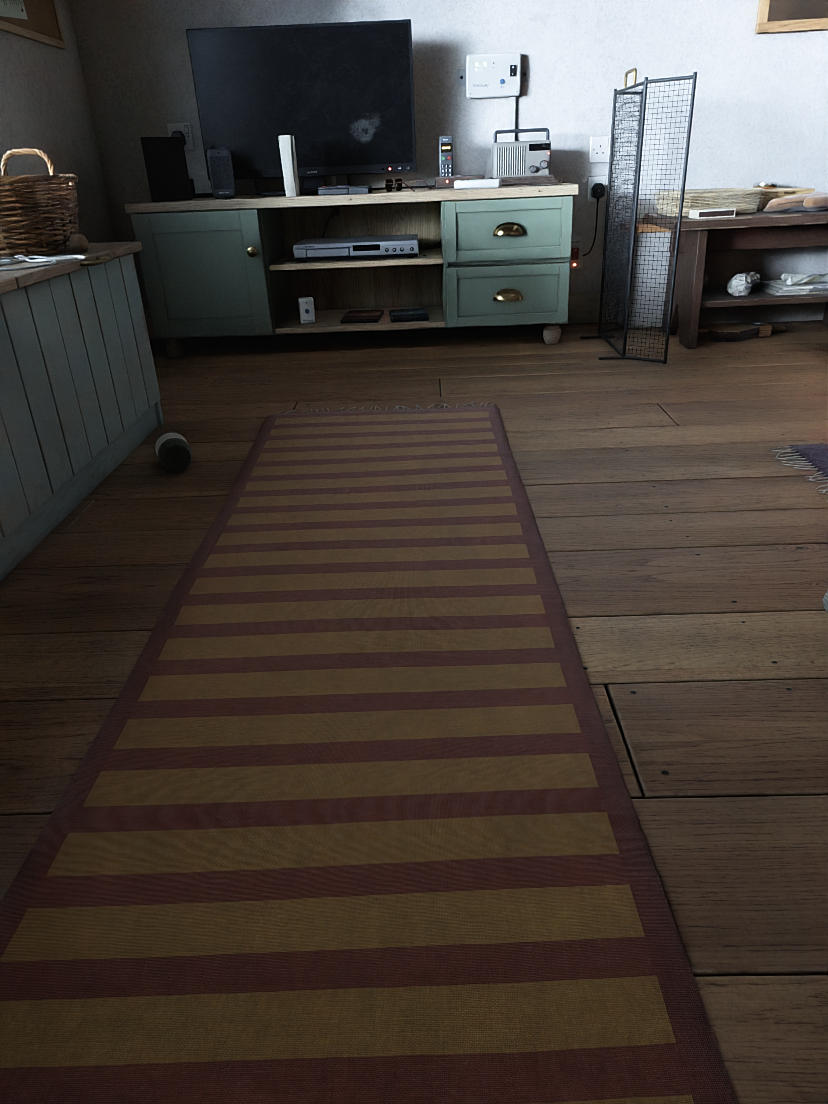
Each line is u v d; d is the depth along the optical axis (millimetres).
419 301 3084
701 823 792
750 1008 621
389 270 3033
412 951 670
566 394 2226
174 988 649
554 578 1255
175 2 2692
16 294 1380
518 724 931
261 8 2697
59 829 812
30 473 1406
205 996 641
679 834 780
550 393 2243
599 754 880
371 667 1046
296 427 2026
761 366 2415
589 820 793
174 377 2594
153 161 2575
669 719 937
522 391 2272
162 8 2700
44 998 647
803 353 2541
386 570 1296
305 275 3043
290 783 857
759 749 885
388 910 707
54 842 797
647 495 1550
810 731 909
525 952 666
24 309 1405
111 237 2979
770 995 630
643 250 2897
